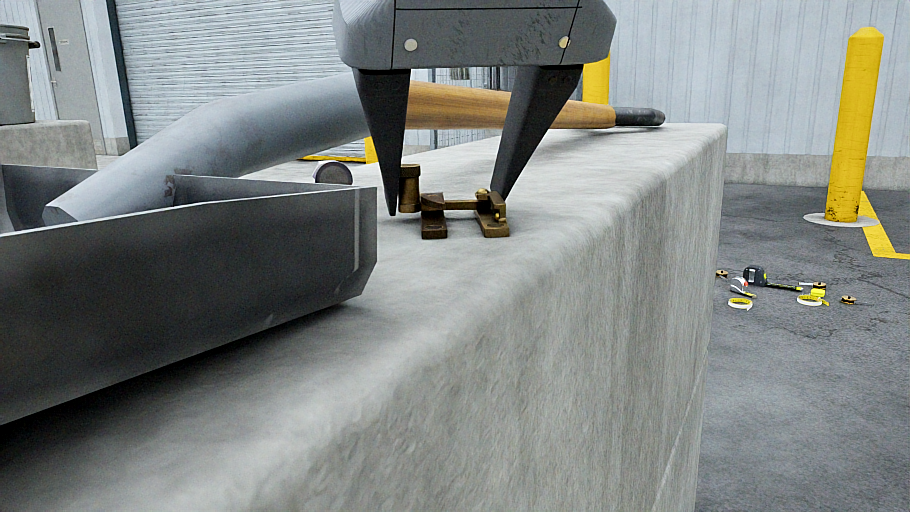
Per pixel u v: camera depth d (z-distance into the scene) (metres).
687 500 1.091
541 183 0.504
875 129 4.685
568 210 0.399
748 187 5.021
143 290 0.143
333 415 0.168
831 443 1.547
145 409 0.166
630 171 0.554
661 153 0.674
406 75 0.298
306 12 7.152
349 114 0.364
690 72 5.174
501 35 0.285
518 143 0.355
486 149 0.761
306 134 0.337
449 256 0.302
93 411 0.165
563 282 0.326
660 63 5.257
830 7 4.626
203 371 0.187
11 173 0.326
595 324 0.394
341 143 0.379
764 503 1.339
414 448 0.203
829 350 2.061
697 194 0.777
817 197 4.548
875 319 2.305
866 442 1.547
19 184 0.324
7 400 0.123
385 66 0.283
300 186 0.238
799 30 4.755
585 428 0.399
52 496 0.131
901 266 2.912
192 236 0.154
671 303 0.677
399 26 0.269
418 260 0.297
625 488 0.546
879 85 4.607
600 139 0.843
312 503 0.158
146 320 0.145
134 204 0.256
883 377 1.870
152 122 8.796
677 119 5.305
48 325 0.124
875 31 3.502
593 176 0.532
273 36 7.456
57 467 0.141
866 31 3.513
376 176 0.567
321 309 0.236
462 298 0.246
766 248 3.272
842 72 4.696
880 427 1.610
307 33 7.220
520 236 0.336
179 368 0.189
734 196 4.672
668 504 0.845
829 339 2.145
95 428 0.157
